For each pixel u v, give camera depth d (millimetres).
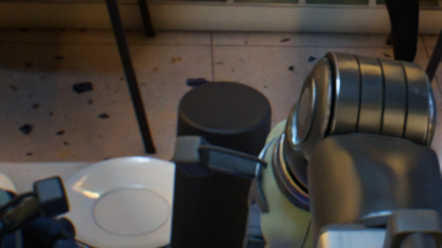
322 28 3374
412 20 2653
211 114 911
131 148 2817
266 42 3303
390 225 482
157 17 3280
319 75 607
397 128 597
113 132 2865
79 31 3253
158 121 2923
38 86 3002
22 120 2870
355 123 591
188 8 3280
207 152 718
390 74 607
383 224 525
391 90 600
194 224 939
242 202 931
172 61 3168
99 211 1192
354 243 516
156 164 1251
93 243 1133
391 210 534
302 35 3356
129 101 2985
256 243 781
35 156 2753
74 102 2957
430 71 2767
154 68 3130
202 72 3136
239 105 925
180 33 3298
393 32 2632
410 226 478
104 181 1225
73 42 3201
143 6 3215
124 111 2945
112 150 2802
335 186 555
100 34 3250
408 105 600
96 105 2956
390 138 589
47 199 731
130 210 1198
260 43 3295
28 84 3005
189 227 944
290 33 3359
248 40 3302
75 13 3238
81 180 1216
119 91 3020
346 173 556
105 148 2806
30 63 3090
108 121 2902
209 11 3294
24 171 1259
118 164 1245
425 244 473
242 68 3173
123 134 2862
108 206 1200
